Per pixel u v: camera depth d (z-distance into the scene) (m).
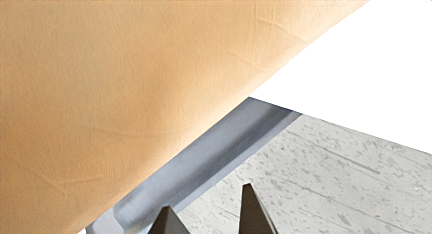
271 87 0.357
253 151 0.916
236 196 1.819
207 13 0.194
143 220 1.030
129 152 0.181
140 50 0.179
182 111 0.193
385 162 1.512
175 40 0.187
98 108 0.171
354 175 1.575
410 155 1.468
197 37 0.193
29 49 0.156
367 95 0.327
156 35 0.182
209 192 1.871
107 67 0.172
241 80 0.210
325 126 1.563
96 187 0.175
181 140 0.199
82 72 0.167
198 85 0.196
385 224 1.584
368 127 0.334
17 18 0.152
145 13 0.179
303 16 0.228
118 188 0.184
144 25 0.179
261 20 0.211
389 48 0.310
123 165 0.181
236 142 0.939
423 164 1.459
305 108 0.350
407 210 1.532
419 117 0.316
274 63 0.224
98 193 0.176
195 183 0.952
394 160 1.496
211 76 0.199
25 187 0.158
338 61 0.328
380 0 0.302
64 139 0.165
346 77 0.329
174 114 0.191
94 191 0.175
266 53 0.217
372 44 0.314
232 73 0.206
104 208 0.184
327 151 1.589
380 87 0.321
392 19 0.303
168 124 0.190
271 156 1.691
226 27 0.201
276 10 0.216
